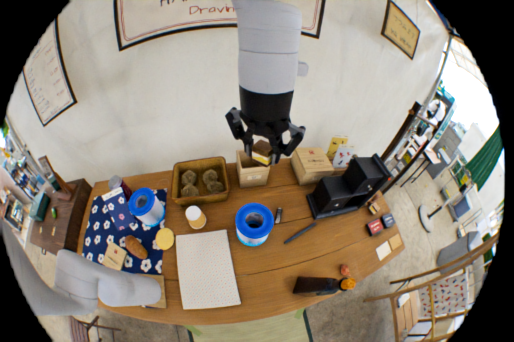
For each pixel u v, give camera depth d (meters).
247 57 0.132
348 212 0.554
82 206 0.471
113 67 0.321
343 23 0.308
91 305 0.094
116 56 0.295
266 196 0.584
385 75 0.491
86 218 0.437
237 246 0.467
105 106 0.421
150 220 0.445
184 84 0.472
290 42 0.111
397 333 0.378
